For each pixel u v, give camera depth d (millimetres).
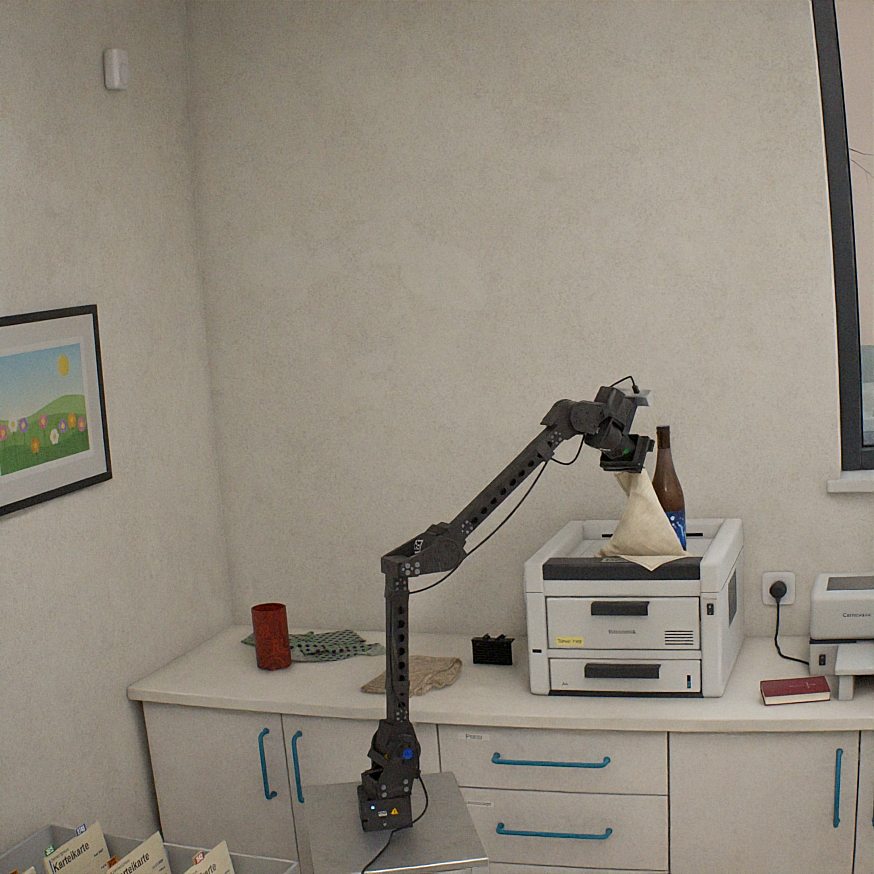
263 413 3522
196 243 3523
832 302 3028
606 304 3202
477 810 2847
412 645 3329
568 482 3277
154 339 3307
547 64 3185
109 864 2395
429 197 3315
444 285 3326
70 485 2897
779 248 3055
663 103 3106
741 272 3090
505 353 3295
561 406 2722
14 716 2669
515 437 3309
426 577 3423
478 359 3318
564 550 3022
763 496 3126
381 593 3468
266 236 3466
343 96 3359
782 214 3044
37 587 2789
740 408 3124
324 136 3387
